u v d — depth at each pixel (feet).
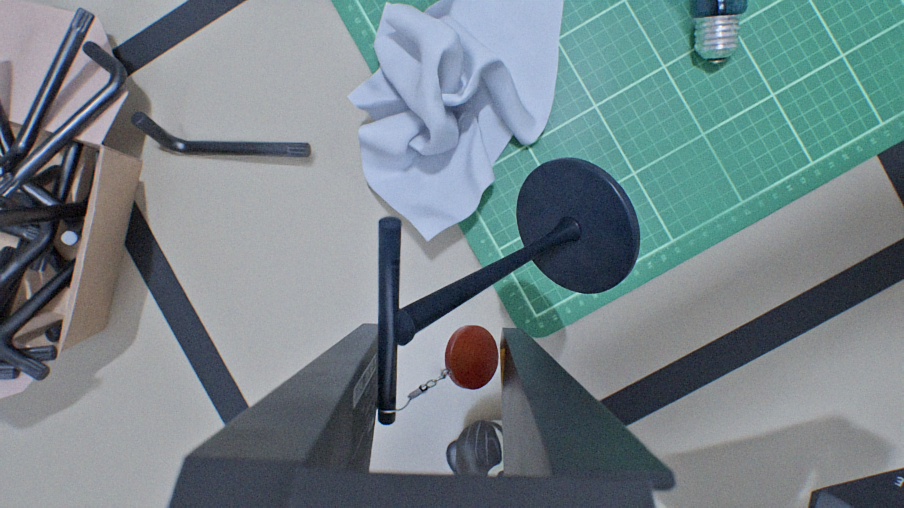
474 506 0.256
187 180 1.303
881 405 1.172
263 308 1.294
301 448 0.296
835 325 1.177
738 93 1.173
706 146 1.182
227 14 1.283
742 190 1.177
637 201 1.198
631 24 1.189
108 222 1.235
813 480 1.190
